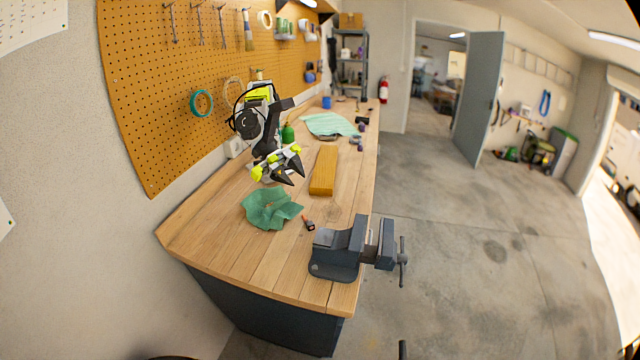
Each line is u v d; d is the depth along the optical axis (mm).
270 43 1052
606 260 773
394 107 3481
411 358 929
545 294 956
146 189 531
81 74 269
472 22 2149
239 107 527
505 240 1544
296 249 610
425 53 7171
